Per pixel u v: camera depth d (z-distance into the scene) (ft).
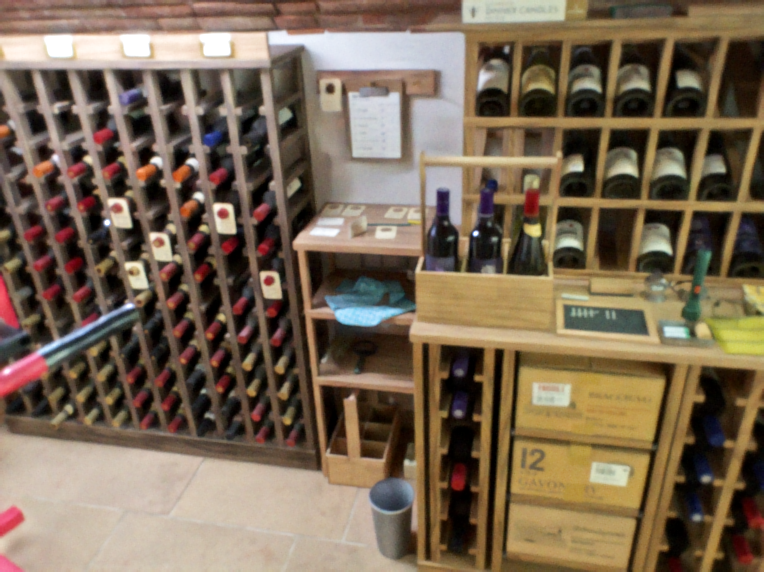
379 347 7.133
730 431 4.803
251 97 5.953
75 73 5.711
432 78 5.873
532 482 5.307
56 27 6.321
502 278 4.559
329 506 6.952
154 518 6.915
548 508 5.419
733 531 5.234
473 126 4.993
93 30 6.342
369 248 5.694
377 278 6.841
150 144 6.502
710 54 4.596
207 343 6.921
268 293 6.312
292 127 6.294
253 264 6.270
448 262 4.652
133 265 6.489
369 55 5.958
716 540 5.158
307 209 6.715
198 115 5.696
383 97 6.007
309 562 6.326
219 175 5.755
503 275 4.567
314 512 6.887
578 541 5.521
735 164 5.152
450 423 5.596
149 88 5.624
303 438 7.500
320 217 6.350
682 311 4.743
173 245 6.975
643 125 4.701
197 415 7.577
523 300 4.610
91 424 7.900
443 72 5.891
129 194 6.322
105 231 6.530
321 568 6.259
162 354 7.595
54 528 6.858
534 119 4.841
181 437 7.629
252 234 6.115
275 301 6.432
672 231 5.551
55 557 6.524
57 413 7.914
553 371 4.760
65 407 7.844
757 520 4.852
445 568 5.953
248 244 6.173
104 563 6.431
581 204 5.074
